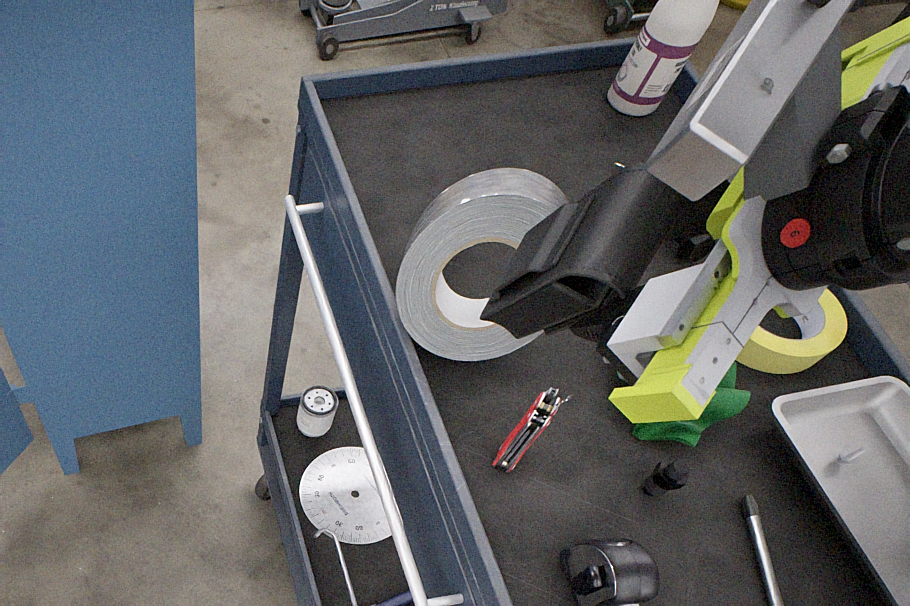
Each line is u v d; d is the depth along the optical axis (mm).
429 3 2063
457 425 580
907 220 214
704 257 655
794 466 566
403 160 704
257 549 1484
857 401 572
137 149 863
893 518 536
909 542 528
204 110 2035
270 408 1267
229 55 2135
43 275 1007
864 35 2196
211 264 1800
